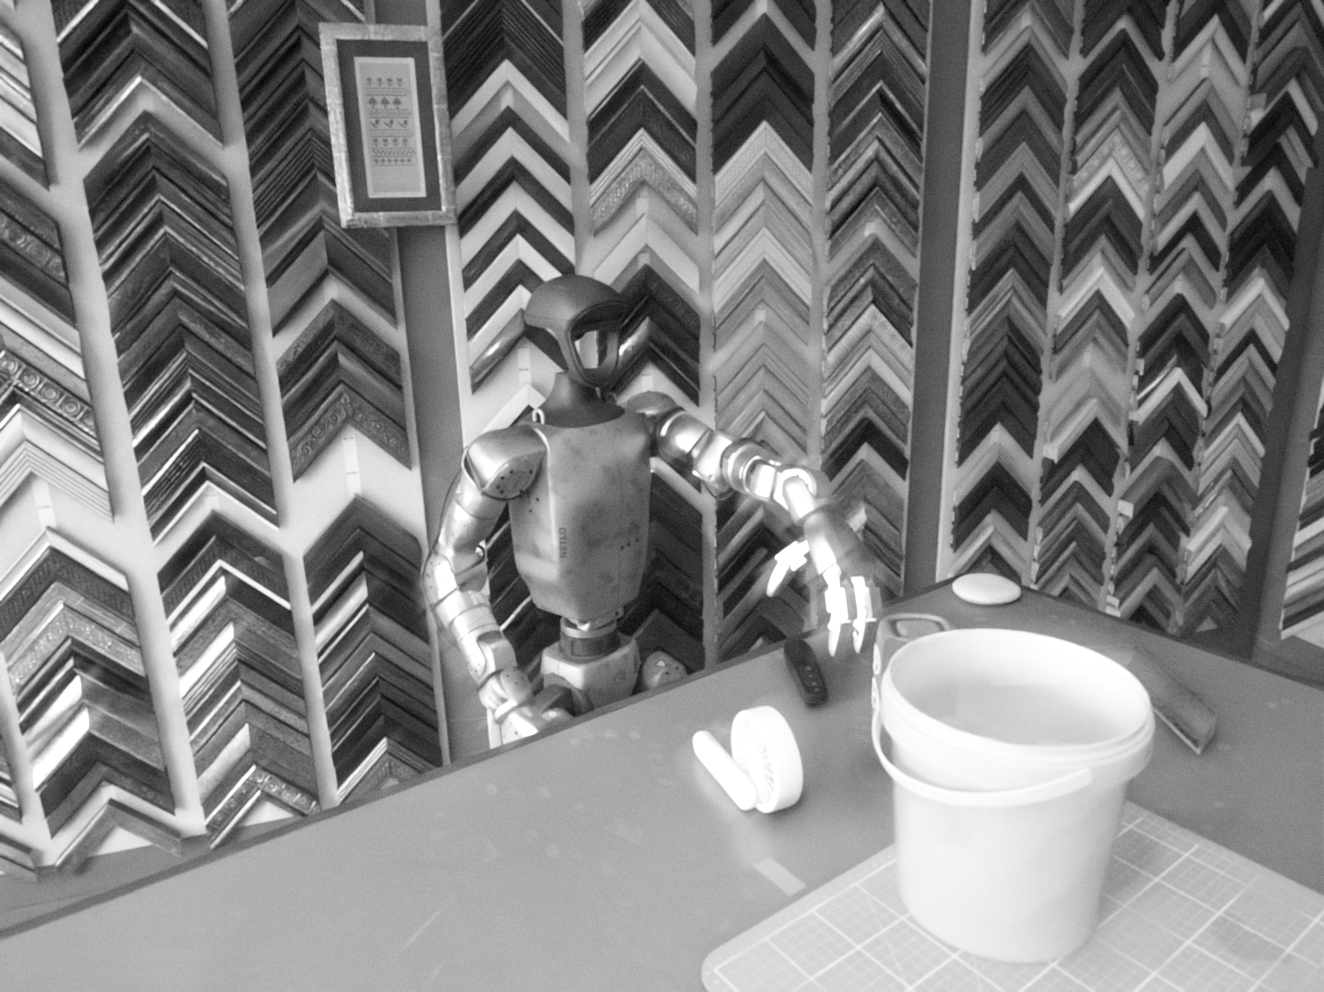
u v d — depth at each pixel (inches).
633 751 38.68
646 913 29.67
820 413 83.61
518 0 66.19
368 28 62.02
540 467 49.87
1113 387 93.61
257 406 67.64
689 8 70.10
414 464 73.16
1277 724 39.47
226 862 32.45
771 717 33.94
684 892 30.56
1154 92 85.31
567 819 34.41
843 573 42.40
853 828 33.53
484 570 52.12
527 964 27.74
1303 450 102.54
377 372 69.38
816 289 80.31
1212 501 100.86
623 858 32.25
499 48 66.67
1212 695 41.94
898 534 89.22
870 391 83.88
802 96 75.00
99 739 70.08
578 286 49.11
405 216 65.82
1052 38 81.21
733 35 72.40
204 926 29.49
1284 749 37.66
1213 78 87.79
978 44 79.19
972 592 52.20
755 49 72.38
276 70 62.52
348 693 75.25
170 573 68.67
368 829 34.08
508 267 70.90
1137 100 84.90
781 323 80.09
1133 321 92.25
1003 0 77.96
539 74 67.89
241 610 70.91
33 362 62.46
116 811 71.69
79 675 68.59
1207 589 104.14
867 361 82.84
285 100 63.09
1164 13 83.28
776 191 76.06
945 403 88.19
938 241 83.43
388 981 27.22
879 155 78.07
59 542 65.85
